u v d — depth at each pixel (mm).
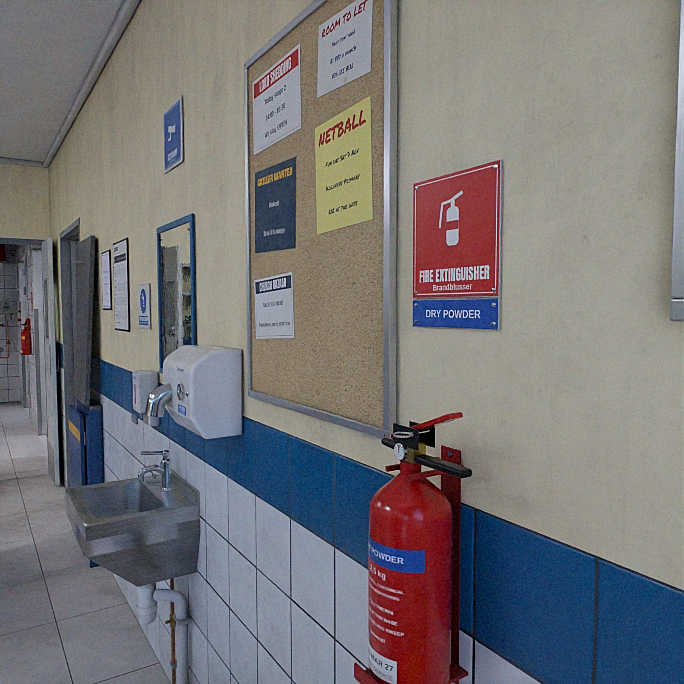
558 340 747
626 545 678
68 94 3535
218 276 1758
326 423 1247
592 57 694
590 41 695
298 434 1357
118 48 2765
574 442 732
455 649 922
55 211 4925
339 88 1134
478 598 880
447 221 904
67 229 4333
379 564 843
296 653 1399
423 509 824
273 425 1469
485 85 837
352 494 1166
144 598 2073
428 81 938
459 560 908
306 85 1242
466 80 868
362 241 1085
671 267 608
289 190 1320
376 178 1041
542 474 775
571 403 734
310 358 1267
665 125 624
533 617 793
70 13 2561
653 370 644
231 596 1750
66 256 4718
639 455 661
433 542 824
